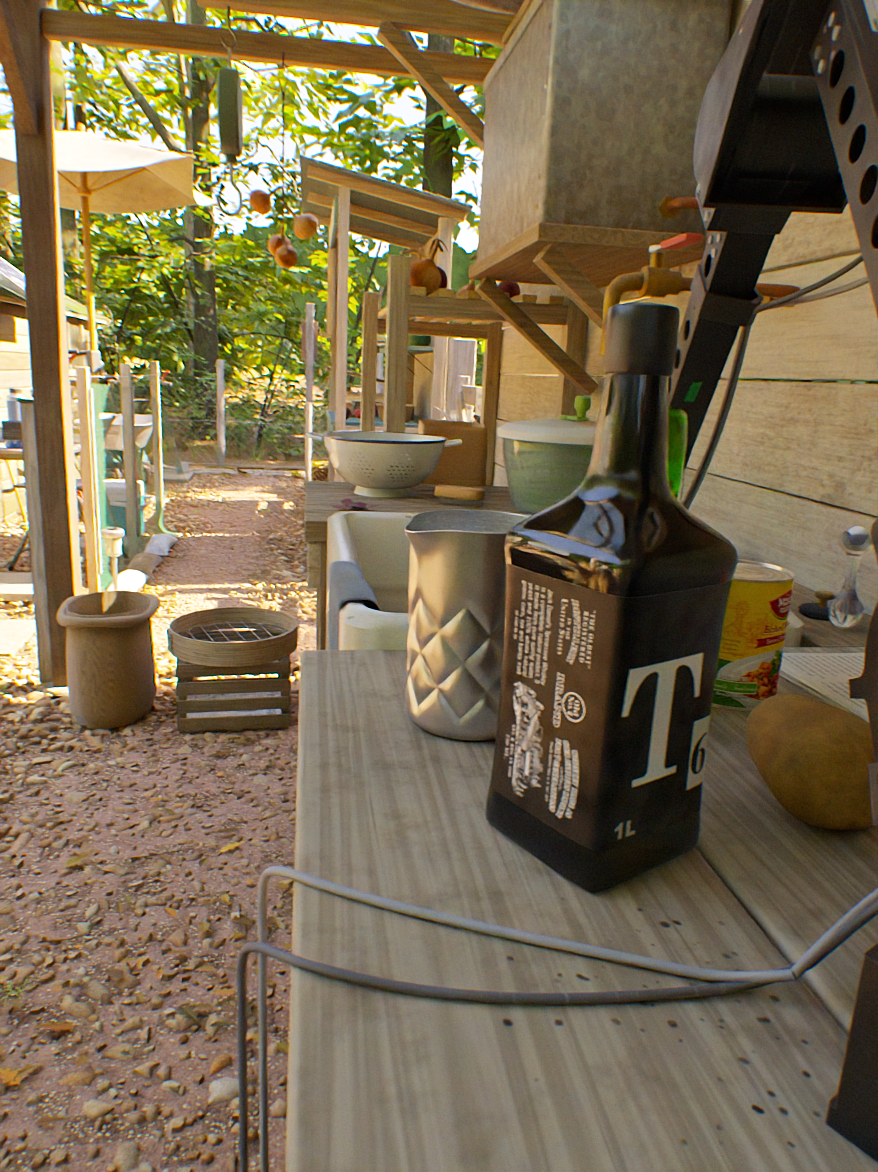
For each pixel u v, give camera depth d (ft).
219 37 8.117
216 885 5.998
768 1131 0.899
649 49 4.007
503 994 1.059
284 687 8.520
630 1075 0.964
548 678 1.313
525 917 1.238
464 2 8.671
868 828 1.541
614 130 4.072
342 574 2.876
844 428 3.236
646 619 1.211
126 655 8.331
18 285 17.181
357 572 2.904
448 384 14.061
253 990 5.010
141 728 8.523
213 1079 4.380
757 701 2.076
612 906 1.274
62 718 8.630
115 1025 4.691
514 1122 0.895
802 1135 0.897
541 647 1.318
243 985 1.212
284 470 30.505
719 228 1.772
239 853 6.369
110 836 6.559
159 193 16.551
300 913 1.223
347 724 1.884
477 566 1.714
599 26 3.948
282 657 8.553
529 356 7.867
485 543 1.702
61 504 8.866
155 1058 4.488
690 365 2.093
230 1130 4.093
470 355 13.756
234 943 5.385
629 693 1.231
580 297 4.211
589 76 3.995
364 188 13.413
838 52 1.320
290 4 5.409
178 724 8.372
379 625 2.423
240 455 33.609
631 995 1.071
